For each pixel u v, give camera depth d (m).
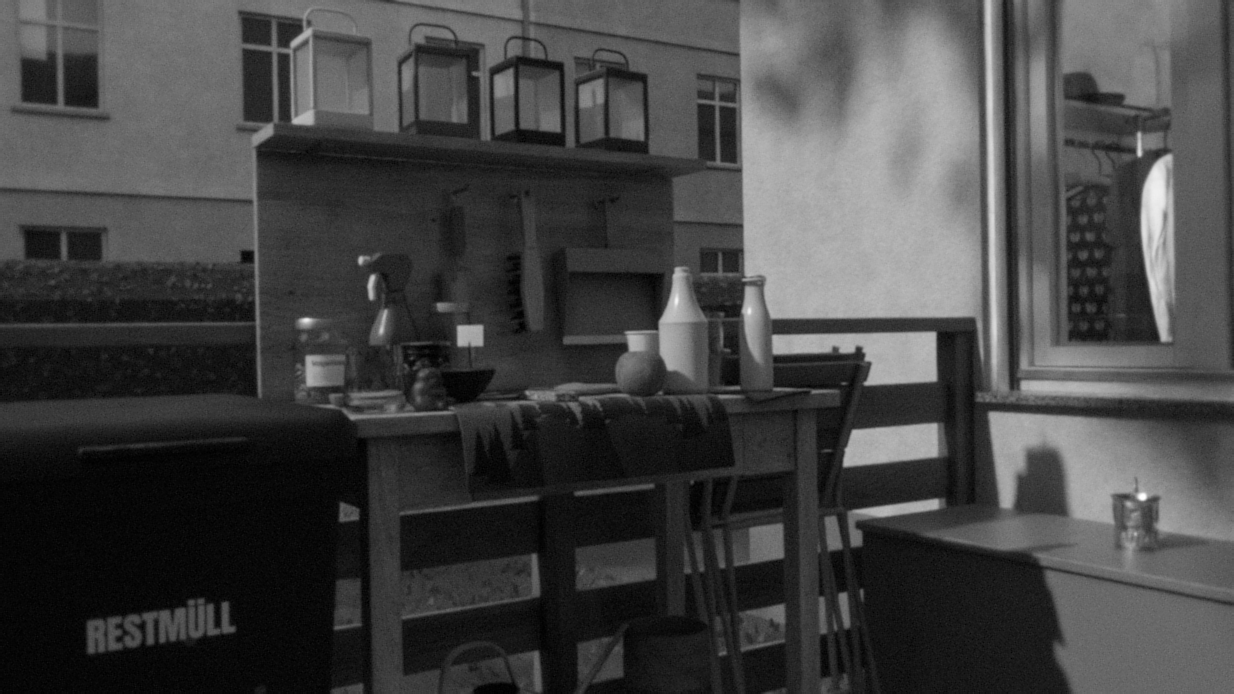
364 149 1.920
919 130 3.038
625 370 1.731
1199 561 2.030
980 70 2.868
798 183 3.473
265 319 1.882
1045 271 2.841
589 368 2.225
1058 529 2.387
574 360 2.206
